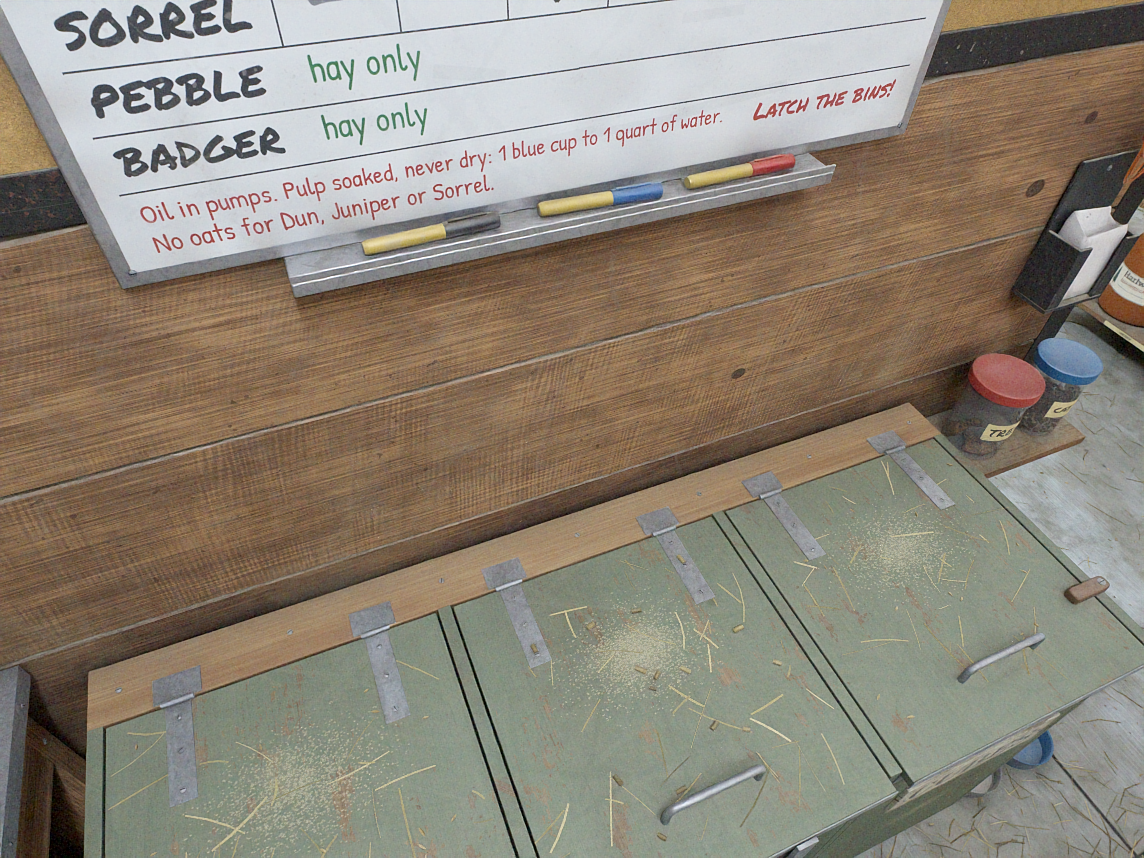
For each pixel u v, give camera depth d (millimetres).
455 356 887
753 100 782
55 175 587
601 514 1190
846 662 1025
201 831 862
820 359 1195
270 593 1051
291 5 559
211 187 626
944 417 1474
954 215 1081
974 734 960
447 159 693
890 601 1092
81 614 934
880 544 1162
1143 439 2442
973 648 1043
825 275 1059
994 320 1330
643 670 1003
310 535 1002
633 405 1085
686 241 909
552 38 654
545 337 924
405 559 1123
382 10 586
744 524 1183
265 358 783
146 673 992
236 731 942
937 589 1108
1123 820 1636
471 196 729
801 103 810
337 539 1029
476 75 650
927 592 1104
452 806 887
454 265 798
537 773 915
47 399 717
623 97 720
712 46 721
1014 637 1056
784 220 951
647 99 732
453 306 835
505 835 866
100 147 574
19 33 508
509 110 684
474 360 903
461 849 855
